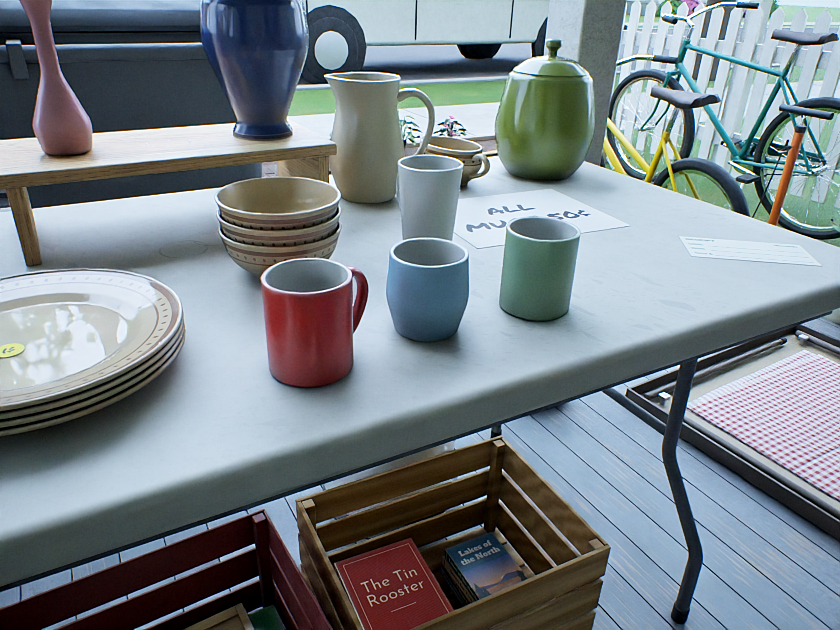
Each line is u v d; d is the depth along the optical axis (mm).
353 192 1084
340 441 541
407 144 4266
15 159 825
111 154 861
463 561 1247
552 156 1200
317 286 634
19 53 1127
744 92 3879
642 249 941
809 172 3027
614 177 1290
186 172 1453
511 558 1257
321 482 599
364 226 994
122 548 524
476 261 882
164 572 1070
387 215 1043
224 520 1441
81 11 1214
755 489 1580
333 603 1036
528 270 703
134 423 545
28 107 1252
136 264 840
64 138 831
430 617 1090
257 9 854
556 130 1174
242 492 511
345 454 547
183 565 1085
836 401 1899
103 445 519
